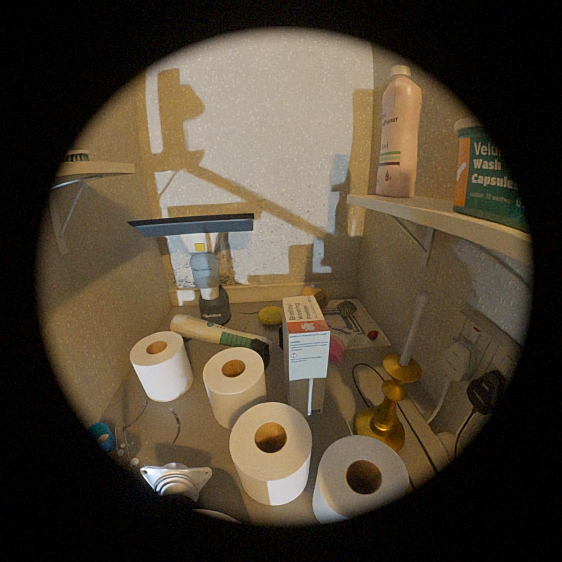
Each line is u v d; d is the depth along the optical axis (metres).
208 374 0.347
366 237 0.679
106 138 0.407
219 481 0.276
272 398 0.413
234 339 0.499
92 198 0.384
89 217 0.378
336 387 0.432
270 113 0.548
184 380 0.417
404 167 0.325
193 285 0.733
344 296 0.774
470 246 0.304
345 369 0.475
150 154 0.562
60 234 0.298
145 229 0.476
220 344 0.508
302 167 0.611
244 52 0.478
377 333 0.551
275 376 0.463
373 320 0.639
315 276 0.753
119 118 0.442
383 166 0.355
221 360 0.376
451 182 0.328
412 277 0.459
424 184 0.396
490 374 0.220
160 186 0.600
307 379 0.340
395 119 0.308
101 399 0.371
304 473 0.240
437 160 0.353
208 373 0.349
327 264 0.738
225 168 0.597
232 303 0.750
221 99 0.524
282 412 0.285
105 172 0.265
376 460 0.220
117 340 0.448
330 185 0.636
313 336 0.304
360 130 0.579
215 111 0.535
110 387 0.405
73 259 0.338
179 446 0.322
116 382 0.427
